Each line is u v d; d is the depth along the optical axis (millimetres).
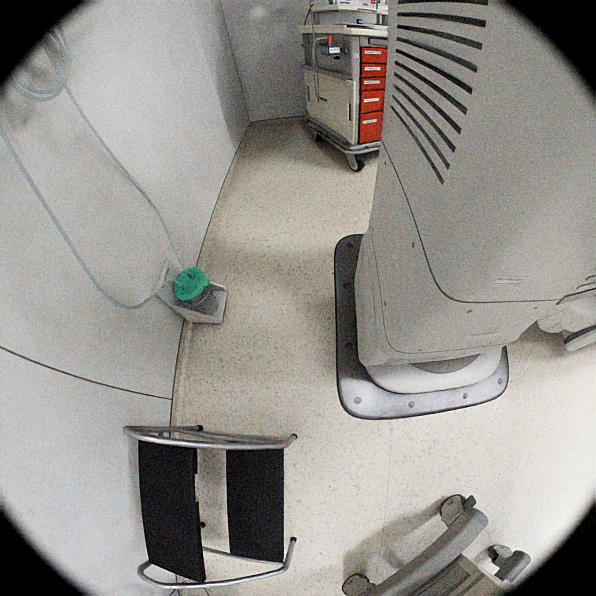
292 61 1376
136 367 722
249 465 642
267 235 1315
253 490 602
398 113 282
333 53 755
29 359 296
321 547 618
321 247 1241
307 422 889
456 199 176
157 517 393
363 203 1355
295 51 1283
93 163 464
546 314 501
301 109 1844
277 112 1879
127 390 656
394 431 826
